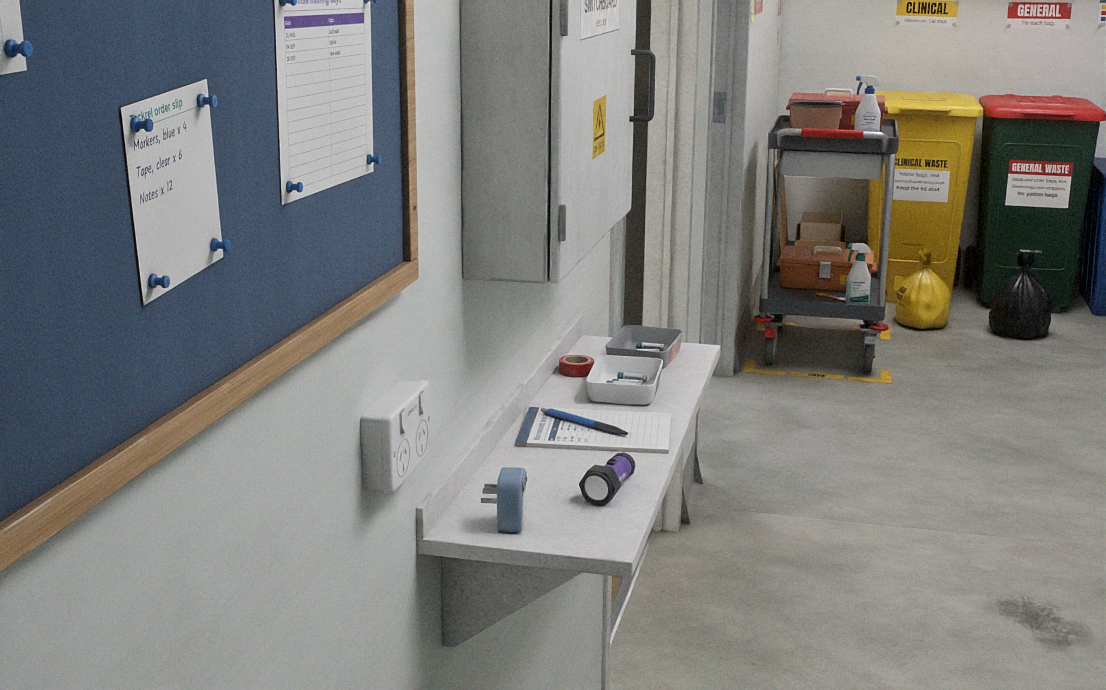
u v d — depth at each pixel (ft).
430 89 4.380
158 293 2.678
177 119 2.699
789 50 21.197
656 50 10.846
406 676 4.571
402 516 4.409
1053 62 20.354
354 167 3.667
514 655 6.127
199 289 2.854
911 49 20.774
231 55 2.921
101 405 2.509
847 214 21.666
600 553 4.473
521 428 5.580
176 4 2.674
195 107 2.770
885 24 20.764
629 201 6.144
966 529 12.037
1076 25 20.144
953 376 16.425
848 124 16.799
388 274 3.967
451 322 4.795
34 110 2.241
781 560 11.382
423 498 4.618
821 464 13.538
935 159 19.108
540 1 4.551
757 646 9.962
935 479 13.181
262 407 3.290
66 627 2.511
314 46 3.340
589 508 4.834
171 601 2.904
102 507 2.605
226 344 2.996
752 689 9.378
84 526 2.547
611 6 5.387
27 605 2.383
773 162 16.142
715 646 9.956
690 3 10.687
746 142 16.269
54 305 2.338
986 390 15.908
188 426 2.799
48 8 2.259
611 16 5.402
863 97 15.978
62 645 2.502
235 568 3.204
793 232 21.942
